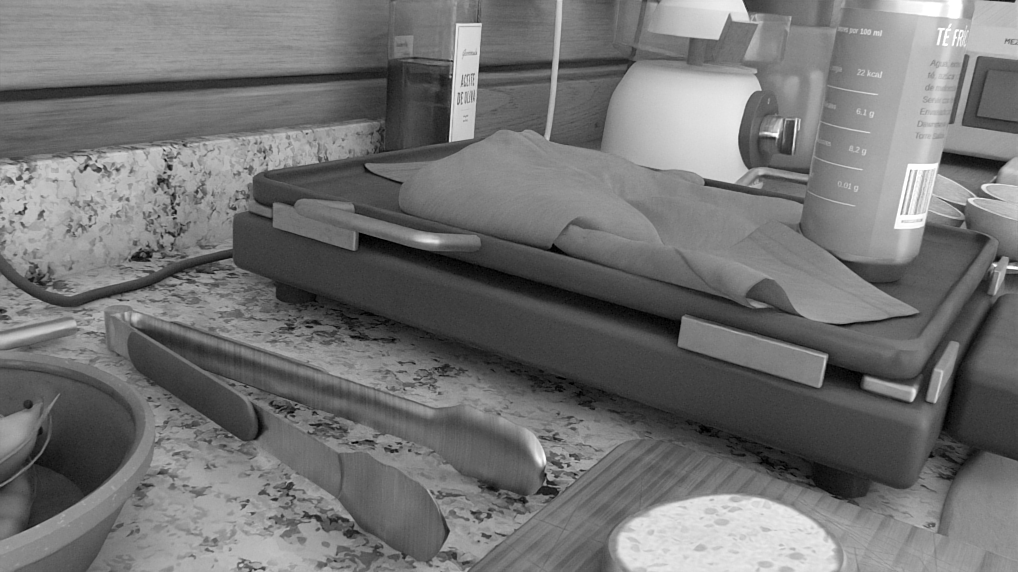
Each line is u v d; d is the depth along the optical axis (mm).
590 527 312
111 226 569
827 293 414
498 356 489
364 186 555
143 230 589
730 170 774
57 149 550
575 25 1018
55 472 334
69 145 555
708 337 377
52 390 342
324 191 535
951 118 1100
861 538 318
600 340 410
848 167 434
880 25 412
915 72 412
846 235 441
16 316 485
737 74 776
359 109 761
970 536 355
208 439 380
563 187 469
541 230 440
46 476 331
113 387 330
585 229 435
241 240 527
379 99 778
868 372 352
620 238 414
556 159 521
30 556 243
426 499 304
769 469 396
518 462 348
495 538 331
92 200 554
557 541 302
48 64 533
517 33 927
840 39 433
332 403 396
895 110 418
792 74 913
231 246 633
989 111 1068
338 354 474
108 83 569
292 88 695
